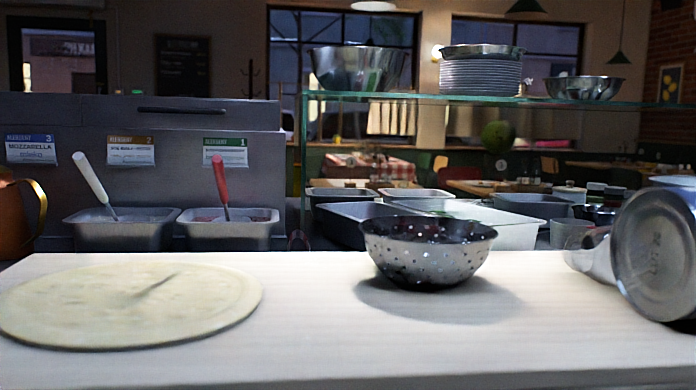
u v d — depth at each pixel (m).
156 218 1.042
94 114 1.037
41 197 0.878
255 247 0.944
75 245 0.909
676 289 0.611
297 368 0.491
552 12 6.556
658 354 0.546
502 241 1.009
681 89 6.196
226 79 6.135
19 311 0.588
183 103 1.057
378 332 0.581
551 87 1.365
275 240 1.091
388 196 1.313
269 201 1.103
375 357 0.519
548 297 0.716
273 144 1.088
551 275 0.822
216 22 6.036
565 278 0.808
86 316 0.587
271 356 0.514
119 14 5.886
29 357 0.497
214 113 1.027
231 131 1.073
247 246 0.942
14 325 0.543
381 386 0.484
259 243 0.944
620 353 0.545
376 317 0.625
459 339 0.568
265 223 0.927
